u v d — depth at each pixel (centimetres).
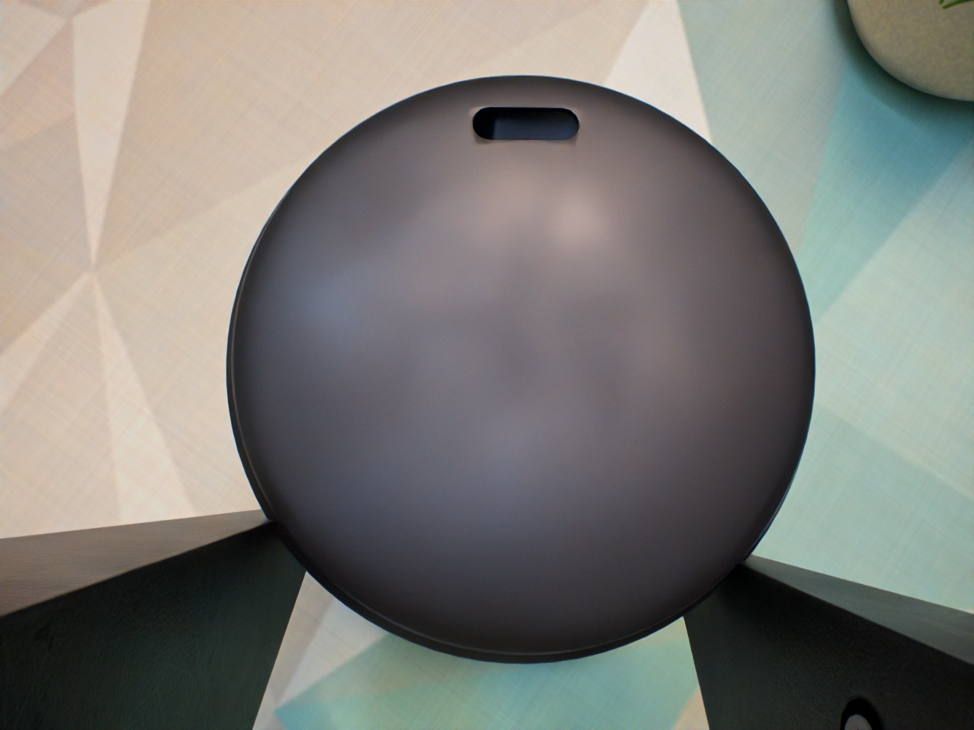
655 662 19.4
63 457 19.4
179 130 20.7
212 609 8.1
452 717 19.0
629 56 21.5
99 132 20.6
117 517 19.3
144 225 20.3
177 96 20.8
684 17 21.7
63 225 20.2
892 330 20.8
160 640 6.7
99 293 20.0
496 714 19.1
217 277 20.2
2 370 19.7
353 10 21.3
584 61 21.4
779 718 8.5
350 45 21.2
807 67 21.7
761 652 9.2
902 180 21.4
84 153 20.5
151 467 19.5
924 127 21.6
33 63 20.8
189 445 19.6
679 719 19.2
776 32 21.8
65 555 6.4
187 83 20.9
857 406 20.5
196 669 7.8
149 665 6.5
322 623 19.2
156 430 19.6
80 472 19.4
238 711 9.4
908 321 20.8
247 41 21.1
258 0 21.3
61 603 5.0
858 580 19.9
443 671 19.2
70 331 19.9
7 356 19.7
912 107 21.7
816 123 21.5
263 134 20.8
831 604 7.5
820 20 21.9
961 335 20.9
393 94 21.1
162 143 20.6
